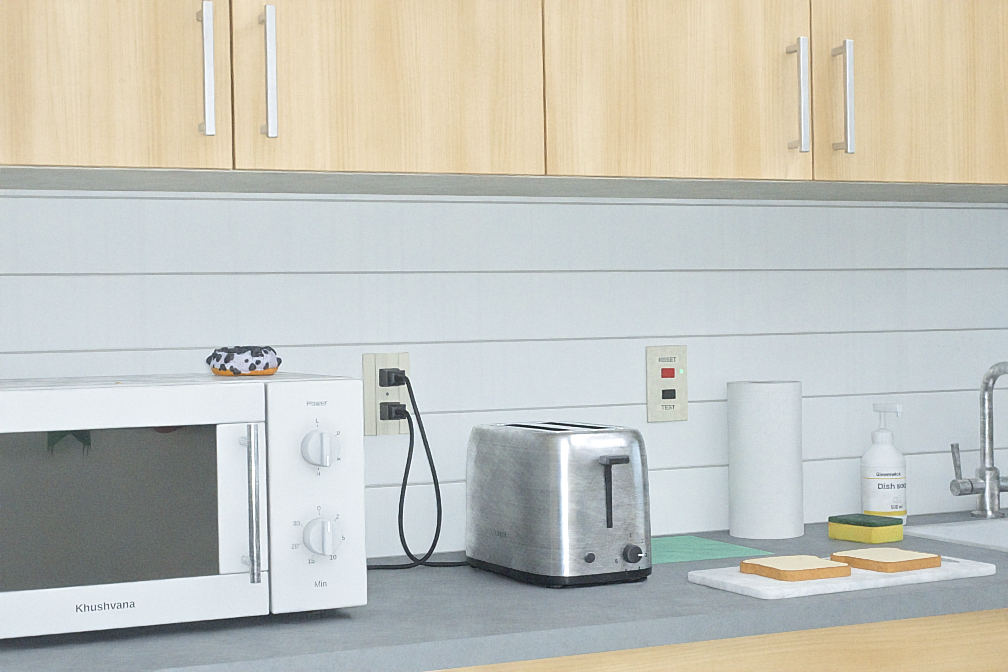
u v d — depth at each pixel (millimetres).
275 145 1996
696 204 2604
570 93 2154
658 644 1878
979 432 2828
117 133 1921
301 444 1877
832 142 2317
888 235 2751
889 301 2753
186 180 2104
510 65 2120
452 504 2441
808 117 2257
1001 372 2702
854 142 2288
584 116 2162
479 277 2457
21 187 2164
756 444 2523
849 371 2721
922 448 2781
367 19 2043
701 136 2233
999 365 2703
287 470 1873
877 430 2671
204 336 2292
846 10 2326
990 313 2837
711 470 2617
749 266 2644
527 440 2130
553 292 2505
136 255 2254
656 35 2205
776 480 2521
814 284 2693
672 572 2213
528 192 2412
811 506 2693
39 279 2203
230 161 1974
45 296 2206
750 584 2034
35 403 1762
